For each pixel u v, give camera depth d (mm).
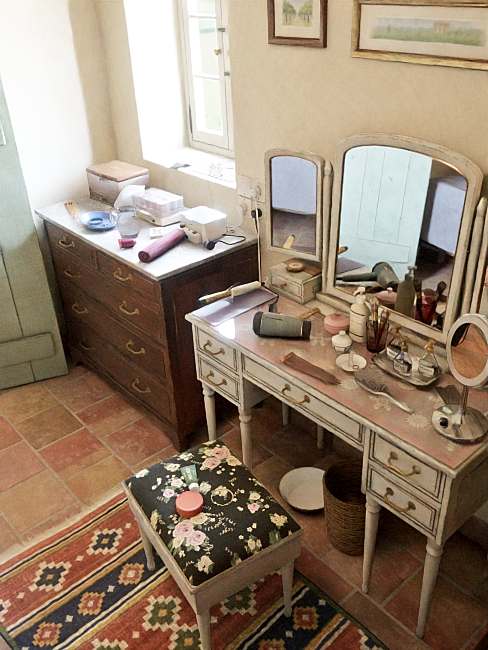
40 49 2791
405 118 1854
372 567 2196
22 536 2379
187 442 2744
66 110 2972
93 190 3020
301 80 2107
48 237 3013
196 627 2016
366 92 1925
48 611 2088
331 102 2044
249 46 2233
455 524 1709
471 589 2105
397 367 1872
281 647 1946
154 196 2796
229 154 2986
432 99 1764
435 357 1964
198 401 2698
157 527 1828
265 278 2666
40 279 2999
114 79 2997
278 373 1945
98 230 2668
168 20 2881
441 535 1672
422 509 1691
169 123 3087
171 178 2936
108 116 3126
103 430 2904
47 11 2752
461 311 1956
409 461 1660
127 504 2489
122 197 2762
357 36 1863
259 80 2258
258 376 2073
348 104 1994
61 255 2967
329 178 2084
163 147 3114
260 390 2252
